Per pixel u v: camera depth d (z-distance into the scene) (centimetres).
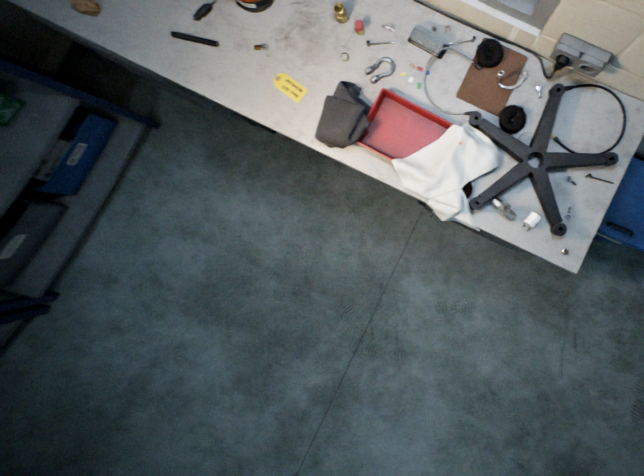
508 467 236.5
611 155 142.5
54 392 238.5
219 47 150.0
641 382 238.6
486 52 147.0
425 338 239.4
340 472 236.4
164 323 239.8
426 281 240.8
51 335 239.7
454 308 240.2
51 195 230.8
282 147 244.2
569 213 146.6
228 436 237.2
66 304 240.3
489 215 147.4
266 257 241.4
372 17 150.5
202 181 243.3
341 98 143.7
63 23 150.1
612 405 238.0
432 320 239.9
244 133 244.5
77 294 240.6
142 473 236.6
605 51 131.1
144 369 238.8
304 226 242.2
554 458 236.8
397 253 241.5
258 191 243.0
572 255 146.9
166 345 239.3
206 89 149.3
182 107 245.1
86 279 240.9
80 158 222.3
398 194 243.0
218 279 240.8
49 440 237.6
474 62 148.4
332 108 143.2
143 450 237.1
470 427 237.4
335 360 238.9
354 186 243.2
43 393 238.5
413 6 150.7
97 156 230.1
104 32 150.0
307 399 238.0
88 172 230.0
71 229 230.1
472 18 147.4
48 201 226.6
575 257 146.8
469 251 241.6
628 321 240.0
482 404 237.9
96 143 226.1
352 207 242.7
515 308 240.2
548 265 241.3
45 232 227.0
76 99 193.8
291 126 148.8
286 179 243.4
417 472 236.4
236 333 239.5
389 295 240.5
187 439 237.2
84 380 238.6
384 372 238.6
